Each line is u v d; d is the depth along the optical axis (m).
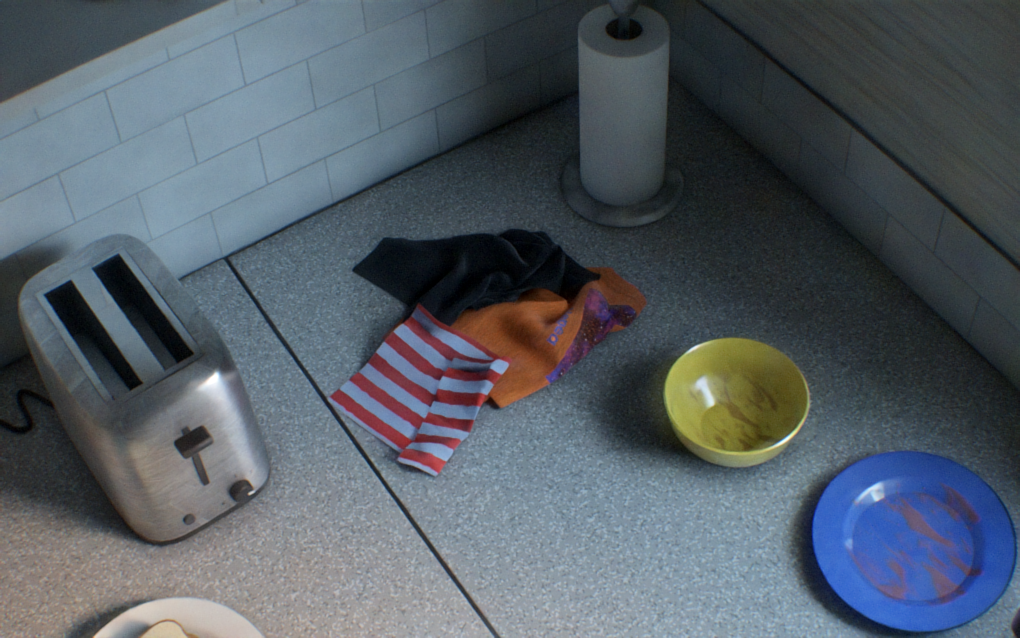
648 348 1.513
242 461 1.359
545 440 1.444
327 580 1.350
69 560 1.376
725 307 1.544
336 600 1.336
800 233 1.610
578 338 1.493
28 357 1.553
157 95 1.424
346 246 1.634
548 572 1.344
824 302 1.541
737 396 1.453
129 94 1.402
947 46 1.307
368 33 1.531
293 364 1.525
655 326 1.532
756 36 1.596
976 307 1.452
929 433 1.420
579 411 1.465
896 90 1.413
